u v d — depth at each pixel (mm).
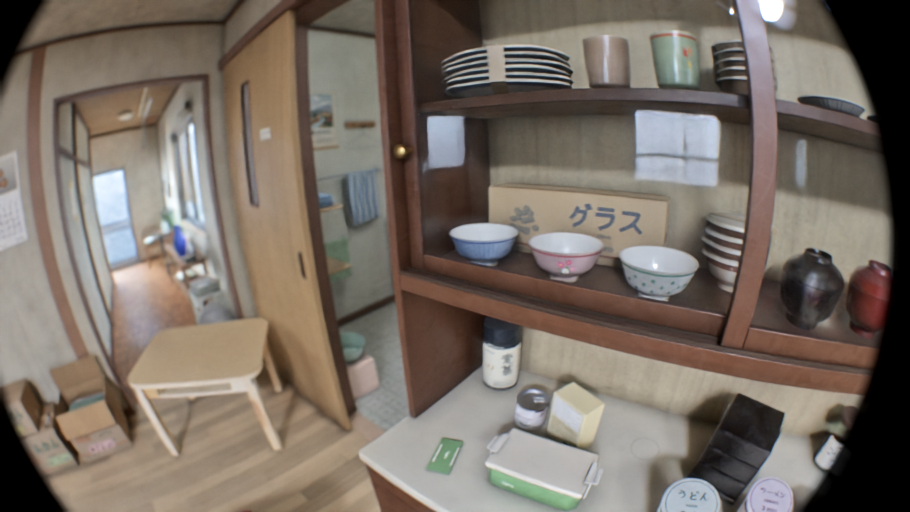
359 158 2743
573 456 482
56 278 1128
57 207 1109
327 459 1450
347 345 2114
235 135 1662
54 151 1036
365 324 2829
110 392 1287
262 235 1659
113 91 1300
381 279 3112
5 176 773
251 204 1678
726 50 312
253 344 1580
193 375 1281
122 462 1092
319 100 2371
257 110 1412
